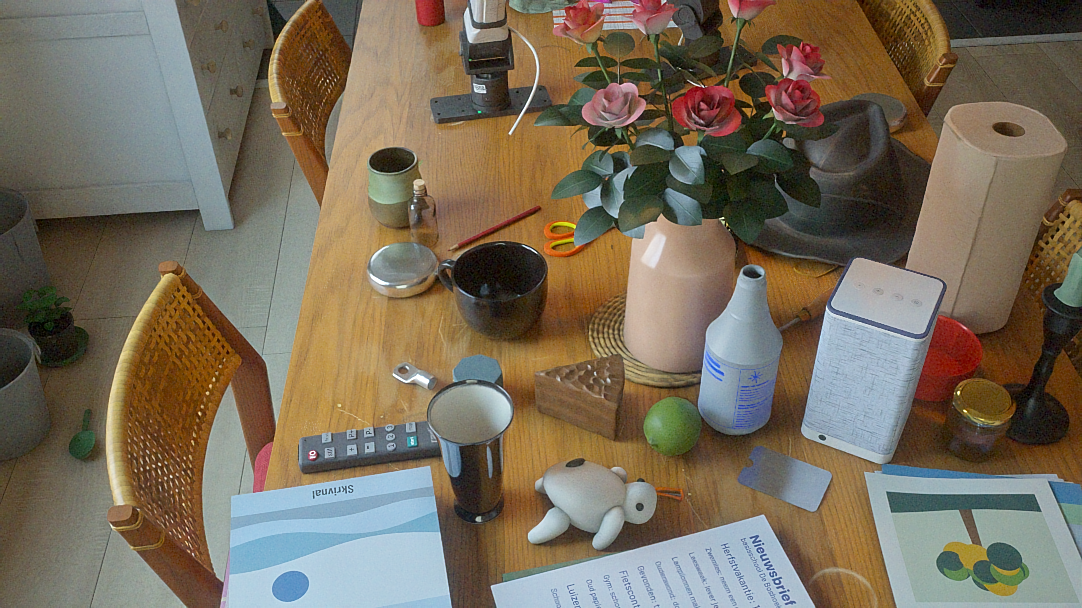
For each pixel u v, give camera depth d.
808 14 2.052
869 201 1.459
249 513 1.112
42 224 2.872
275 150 3.129
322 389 1.310
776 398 1.284
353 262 1.498
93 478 2.198
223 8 2.985
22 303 2.392
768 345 1.157
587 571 1.083
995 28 3.623
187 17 2.592
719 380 1.186
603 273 1.470
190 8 2.626
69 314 2.466
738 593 1.059
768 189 1.102
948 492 1.161
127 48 2.495
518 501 1.173
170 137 2.657
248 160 3.091
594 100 1.076
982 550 1.104
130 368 1.296
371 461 1.210
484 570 1.106
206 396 1.453
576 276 1.466
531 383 1.311
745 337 1.148
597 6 1.122
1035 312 1.392
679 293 1.227
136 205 2.767
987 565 1.090
